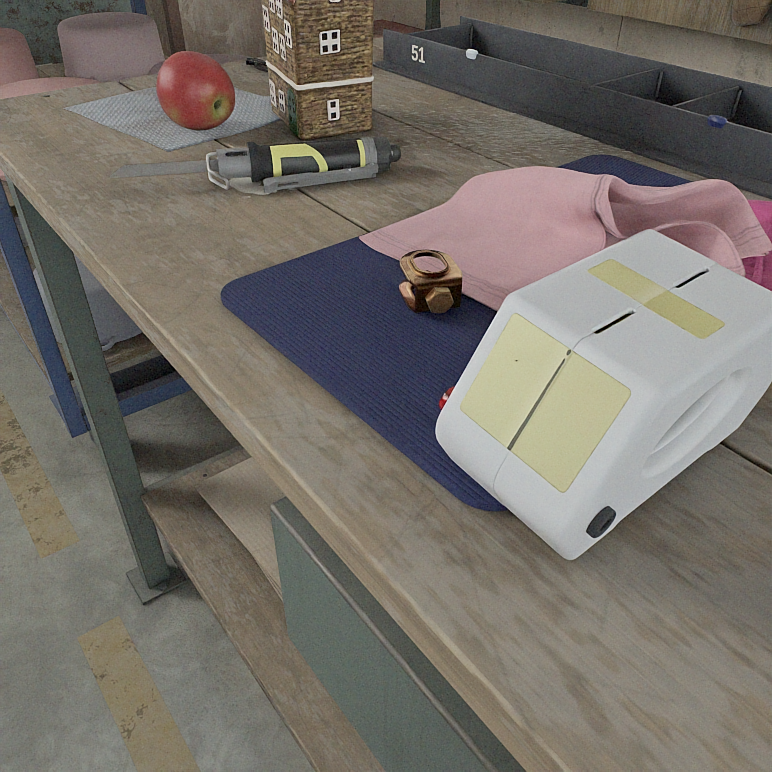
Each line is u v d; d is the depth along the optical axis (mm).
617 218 449
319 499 302
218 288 443
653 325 254
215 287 444
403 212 535
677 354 242
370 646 328
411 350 381
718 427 302
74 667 1101
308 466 317
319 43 613
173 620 1168
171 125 696
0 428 1547
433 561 275
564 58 835
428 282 395
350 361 373
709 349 246
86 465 1457
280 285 436
